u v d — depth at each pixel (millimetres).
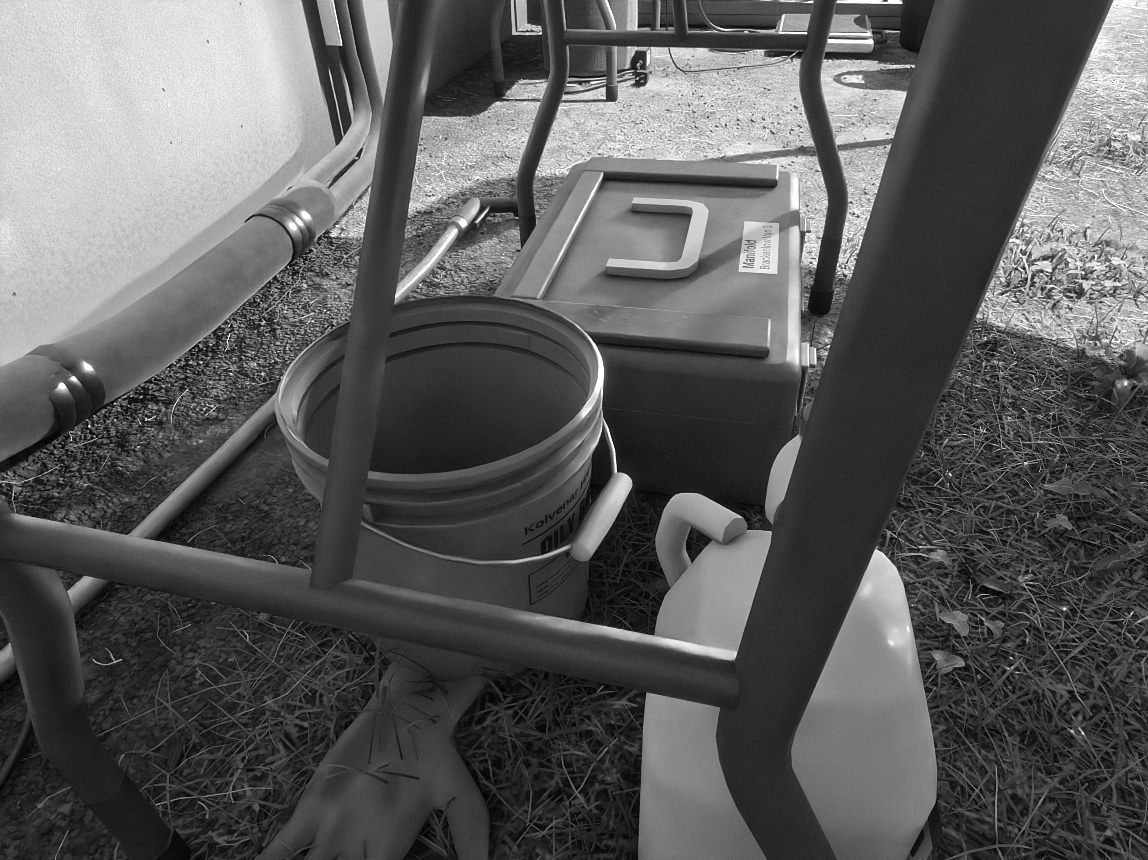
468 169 1574
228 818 558
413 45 274
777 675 218
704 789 385
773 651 214
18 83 940
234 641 683
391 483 474
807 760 366
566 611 638
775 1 2423
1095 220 1206
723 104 1851
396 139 273
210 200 1284
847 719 355
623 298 786
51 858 542
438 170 1576
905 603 393
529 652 250
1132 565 710
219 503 817
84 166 1044
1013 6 111
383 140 274
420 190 1492
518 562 524
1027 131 121
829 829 378
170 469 866
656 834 435
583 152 1627
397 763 578
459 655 603
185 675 656
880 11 2355
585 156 1608
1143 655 638
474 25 2223
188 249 1250
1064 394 917
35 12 949
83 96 1028
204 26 1220
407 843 529
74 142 1024
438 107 1918
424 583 548
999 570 714
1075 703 607
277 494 830
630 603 698
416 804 548
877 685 353
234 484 842
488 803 562
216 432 915
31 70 954
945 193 129
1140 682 614
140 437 895
